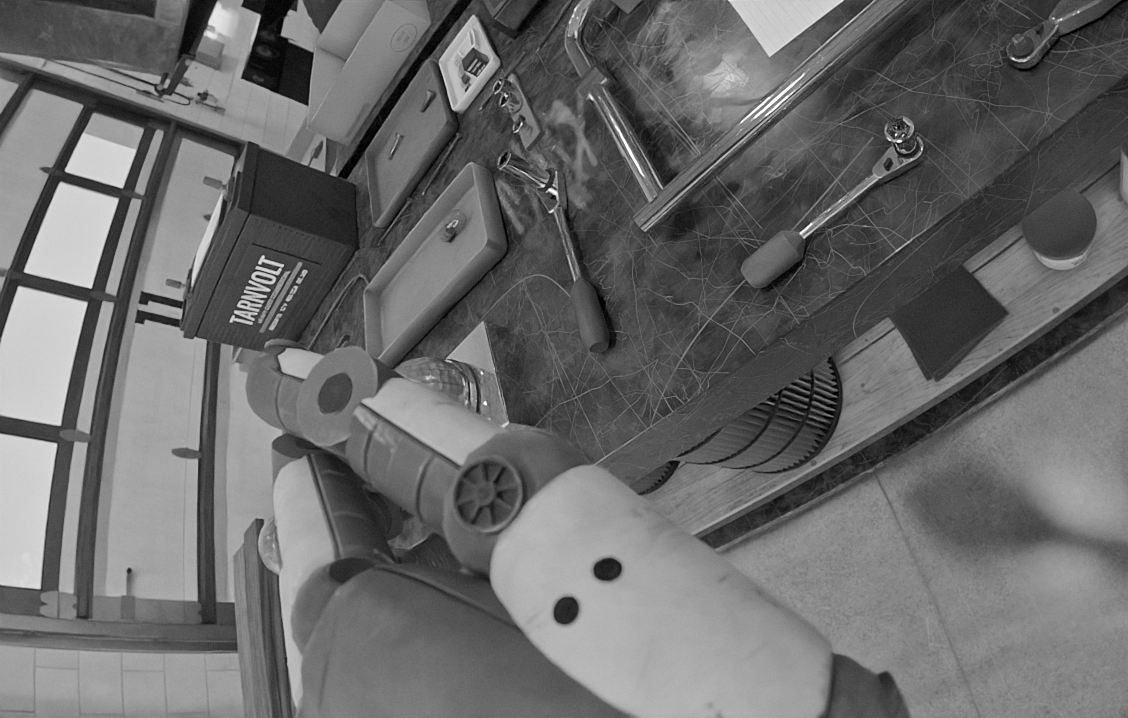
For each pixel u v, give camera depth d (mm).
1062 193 716
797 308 359
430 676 96
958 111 297
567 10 621
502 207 626
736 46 432
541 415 515
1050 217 729
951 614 951
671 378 422
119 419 2698
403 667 99
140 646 2239
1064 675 772
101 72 3749
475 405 533
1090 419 838
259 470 3154
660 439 461
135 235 3268
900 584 1037
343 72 953
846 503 1157
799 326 359
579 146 551
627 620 96
